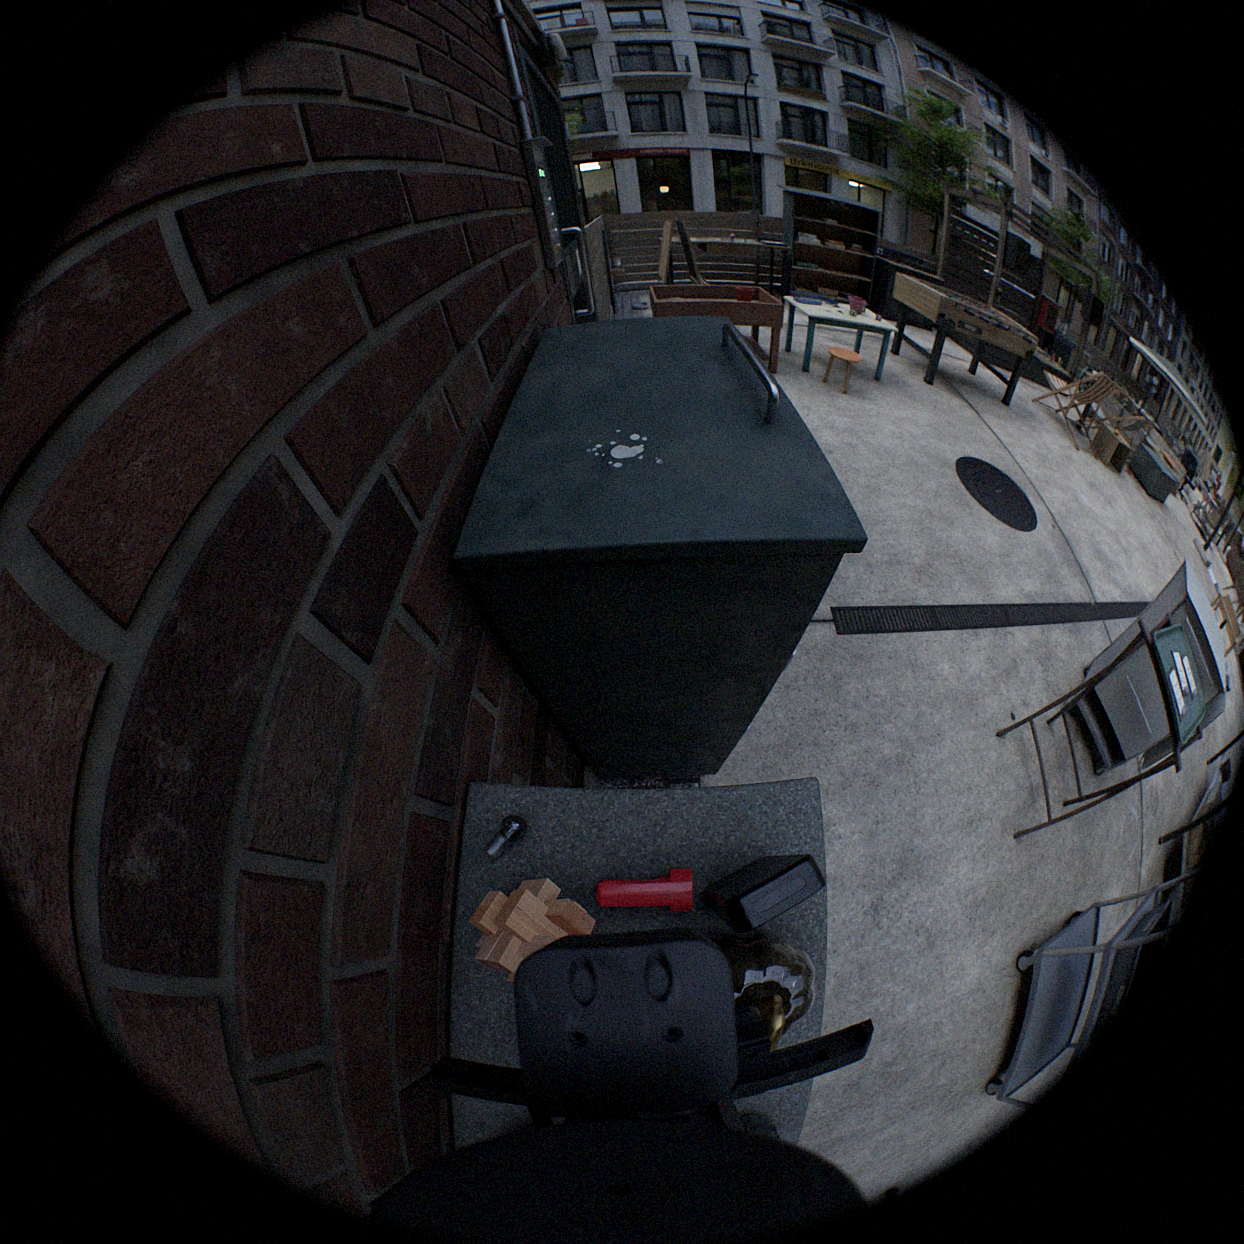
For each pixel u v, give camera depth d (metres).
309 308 0.153
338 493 0.209
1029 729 0.943
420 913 0.242
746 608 0.383
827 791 1.052
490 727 0.432
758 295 2.439
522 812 0.336
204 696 0.114
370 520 0.243
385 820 0.231
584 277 1.012
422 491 0.310
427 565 0.317
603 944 0.070
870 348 2.862
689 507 0.320
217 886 0.092
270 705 0.156
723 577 0.345
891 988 0.623
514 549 0.320
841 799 1.028
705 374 0.460
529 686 0.587
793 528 0.295
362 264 0.184
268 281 0.118
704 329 0.567
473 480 0.409
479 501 0.362
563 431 0.411
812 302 2.301
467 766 0.366
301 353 0.158
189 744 0.101
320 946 0.140
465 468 0.388
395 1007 0.175
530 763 0.564
